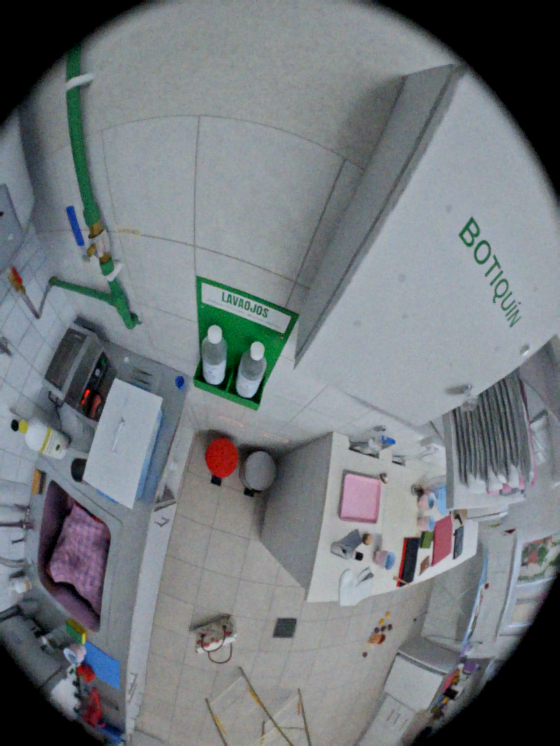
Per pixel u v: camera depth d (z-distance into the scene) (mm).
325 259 267
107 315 558
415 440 695
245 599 1145
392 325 188
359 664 922
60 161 131
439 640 719
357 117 110
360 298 178
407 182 82
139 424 545
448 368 196
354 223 174
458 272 108
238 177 210
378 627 1104
